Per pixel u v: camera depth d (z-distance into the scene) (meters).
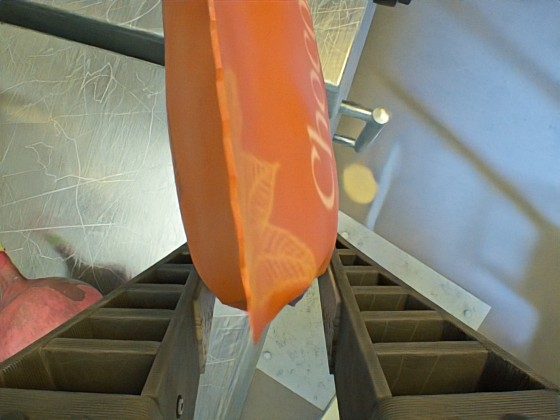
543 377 0.057
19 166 0.288
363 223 1.165
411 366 0.065
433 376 0.066
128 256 0.280
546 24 1.124
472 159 1.140
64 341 0.064
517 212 1.128
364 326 0.070
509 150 1.131
